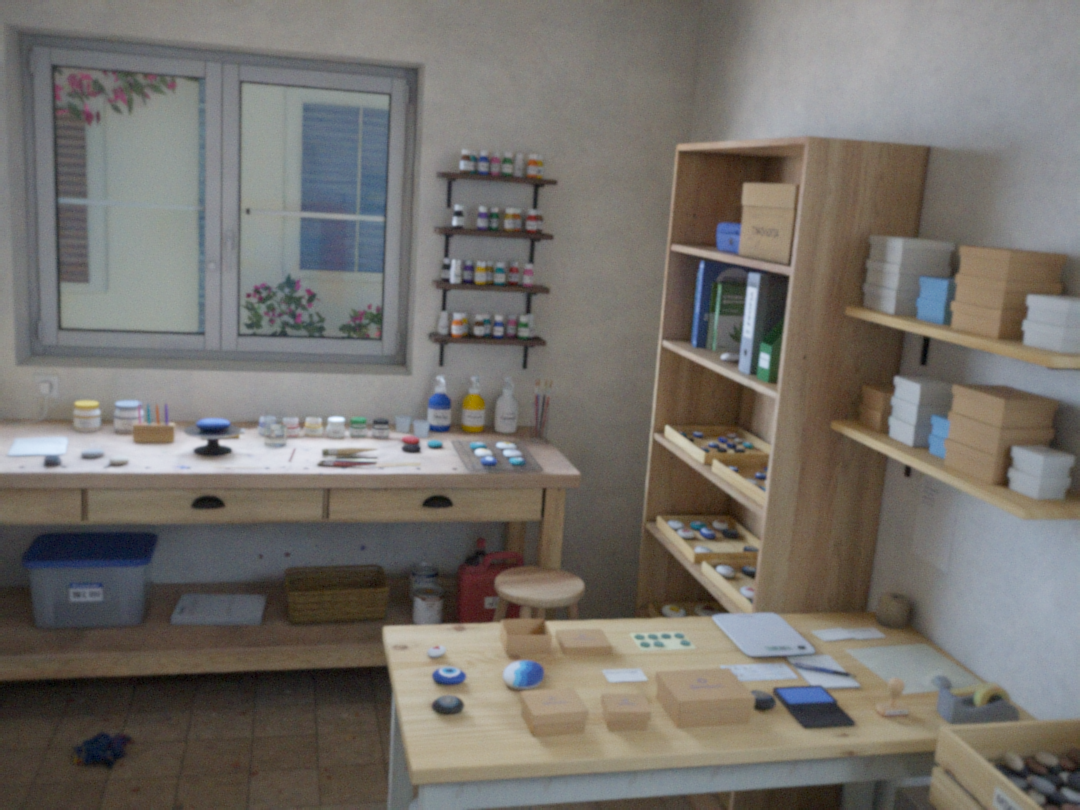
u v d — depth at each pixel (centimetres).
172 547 398.7
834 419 264.6
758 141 274.3
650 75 400.8
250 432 378.9
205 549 401.6
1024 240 221.7
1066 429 208.7
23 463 322.6
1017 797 169.6
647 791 196.9
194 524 398.6
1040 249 216.9
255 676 380.2
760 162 338.4
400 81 400.9
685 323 344.4
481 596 369.8
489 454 356.4
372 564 393.0
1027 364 220.1
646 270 416.9
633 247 413.7
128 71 382.1
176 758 324.6
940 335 216.0
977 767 179.4
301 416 398.9
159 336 401.1
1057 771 189.8
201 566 402.6
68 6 352.6
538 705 196.5
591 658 228.6
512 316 403.7
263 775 318.4
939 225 250.9
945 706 211.3
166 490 329.8
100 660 337.8
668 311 342.2
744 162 337.2
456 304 403.0
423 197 391.7
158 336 401.1
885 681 227.1
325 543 411.5
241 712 354.6
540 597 318.5
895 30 270.8
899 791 195.8
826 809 289.6
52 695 357.3
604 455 429.6
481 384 411.8
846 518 271.4
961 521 240.6
